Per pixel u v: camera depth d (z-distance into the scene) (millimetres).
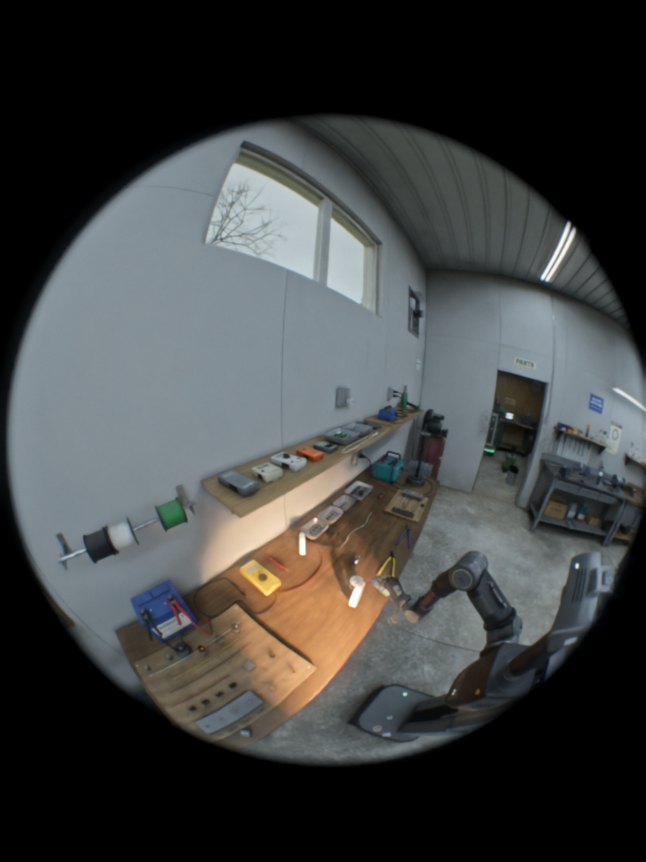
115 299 303
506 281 1959
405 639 1136
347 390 1318
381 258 1434
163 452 561
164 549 583
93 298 240
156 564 551
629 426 896
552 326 1723
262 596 739
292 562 945
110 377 370
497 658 196
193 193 291
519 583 1348
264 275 687
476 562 412
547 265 1040
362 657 1024
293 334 908
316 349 1061
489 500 2932
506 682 119
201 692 257
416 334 2533
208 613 600
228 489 663
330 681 836
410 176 766
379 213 1220
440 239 1695
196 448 662
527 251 1090
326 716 554
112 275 258
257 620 624
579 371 1596
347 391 1321
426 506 1413
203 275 500
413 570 1833
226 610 619
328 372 1189
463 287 2424
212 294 555
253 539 972
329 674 435
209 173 265
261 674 396
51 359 184
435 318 2857
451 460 3270
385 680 817
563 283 1146
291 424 1040
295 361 963
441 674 763
